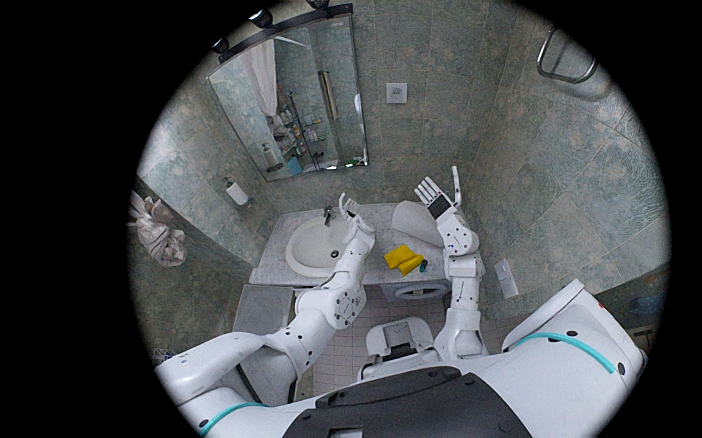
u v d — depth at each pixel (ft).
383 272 2.367
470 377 0.203
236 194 1.565
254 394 0.307
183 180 0.798
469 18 0.530
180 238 0.812
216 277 2.441
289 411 0.177
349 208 2.302
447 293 4.396
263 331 3.569
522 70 0.777
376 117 1.694
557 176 0.917
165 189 0.574
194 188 0.988
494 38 0.673
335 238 3.137
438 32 0.736
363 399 0.220
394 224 2.674
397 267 2.339
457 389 0.188
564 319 0.245
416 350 1.329
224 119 1.052
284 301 3.277
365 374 0.849
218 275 2.512
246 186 1.988
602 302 2.563
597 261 0.626
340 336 4.218
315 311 0.816
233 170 1.628
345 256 1.391
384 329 3.726
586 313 0.234
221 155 1.317
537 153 1.073
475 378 0.200
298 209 3.077
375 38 0.802
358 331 4.337
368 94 1.401
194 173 0.940
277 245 2.634
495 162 1.805
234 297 2.949
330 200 2.994
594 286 0.638
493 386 0.171
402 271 2.269
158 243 0.532
